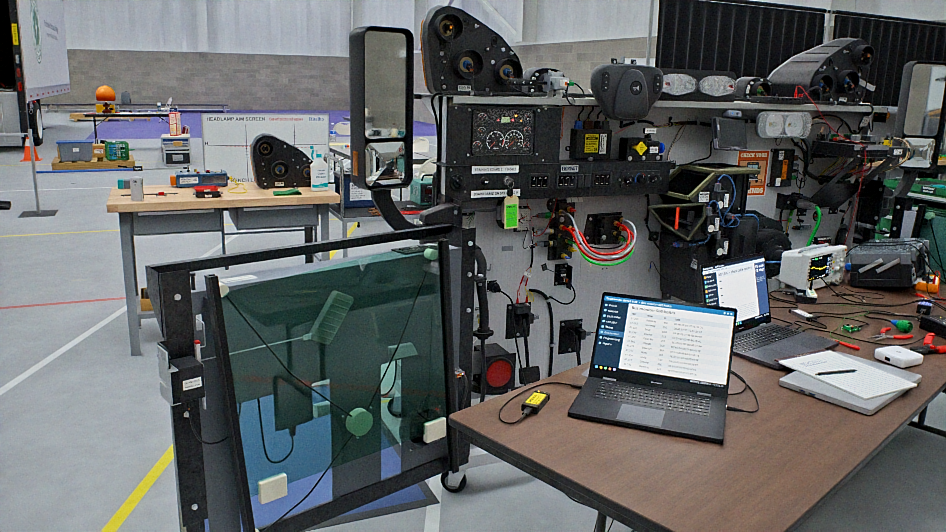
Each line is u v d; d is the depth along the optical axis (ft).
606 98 8.954
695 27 23.321
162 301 5.932
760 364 6.927
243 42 106.772
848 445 5.360
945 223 10.685
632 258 10.421
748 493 4.695
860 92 11.520
